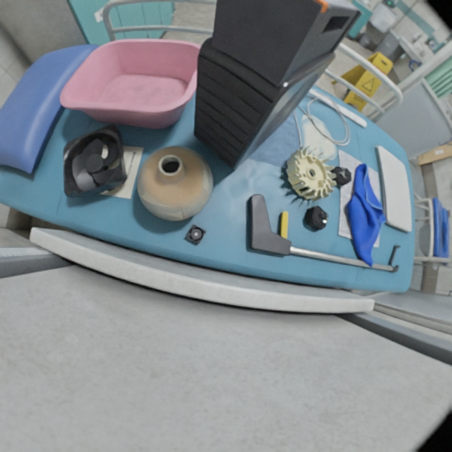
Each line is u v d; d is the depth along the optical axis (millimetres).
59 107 356
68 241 259
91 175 356
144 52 335
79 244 265
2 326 71
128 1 266
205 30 378
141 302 230
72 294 179
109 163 346
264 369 119
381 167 385
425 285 858
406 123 666
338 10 54
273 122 242
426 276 876
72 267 275
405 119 648
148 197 276
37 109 303
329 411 56
